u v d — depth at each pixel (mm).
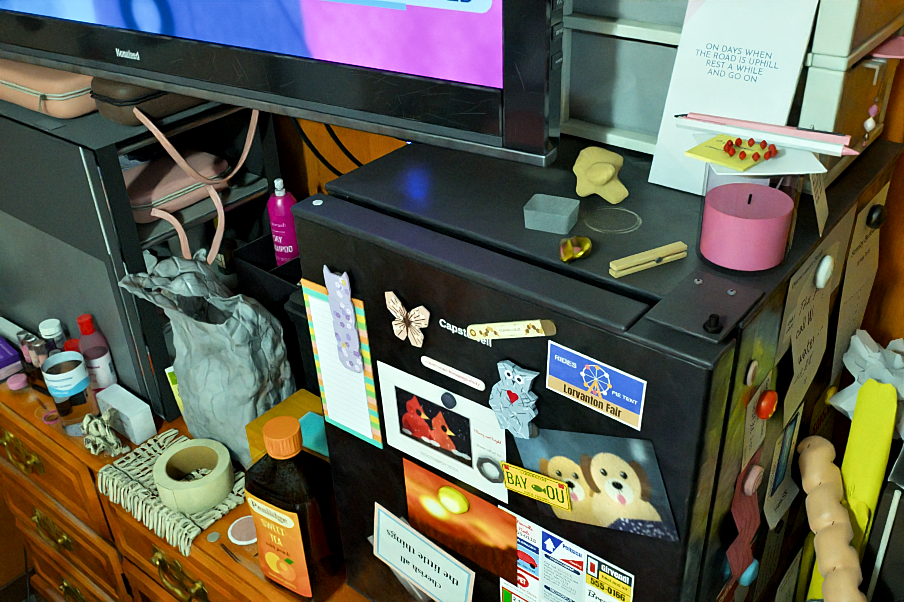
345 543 1111
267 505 1082
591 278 729
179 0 989
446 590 1002
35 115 1360
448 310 787
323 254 870
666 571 755
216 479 1293
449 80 846
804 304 787
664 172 857
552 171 903
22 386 1562
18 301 1815
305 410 1287
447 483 907
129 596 1689
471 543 927
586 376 713
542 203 840
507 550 890
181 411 1472
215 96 1028
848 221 820
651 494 724
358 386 930
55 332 1378
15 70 1344
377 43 870
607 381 701
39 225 1673
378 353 884
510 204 841
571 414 745
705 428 665
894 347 957
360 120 927
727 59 804
